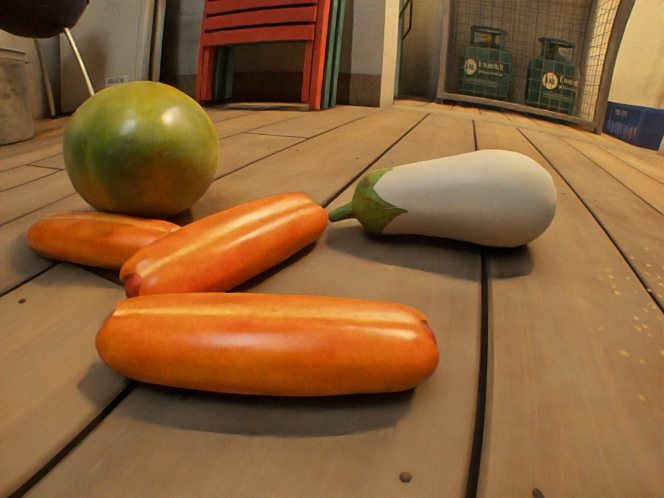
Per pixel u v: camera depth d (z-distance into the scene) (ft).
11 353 0.455
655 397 0.421
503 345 0.553
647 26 4.463
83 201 1.079
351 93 3.851
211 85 3.556
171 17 4.139
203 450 0.371
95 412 0.392
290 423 0.421
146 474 0.327
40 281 0.642
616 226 1.069
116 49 3.608
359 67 3.708
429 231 0.833
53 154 1.810
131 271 0.539
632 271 0.786
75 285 0.646
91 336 0.520
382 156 1.711
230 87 3.818
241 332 0.414
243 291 0.673
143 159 0.649
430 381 0.489
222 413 0.425
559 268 0.791
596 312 0.627
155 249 0.571
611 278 0.748
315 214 0.797
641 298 0.665
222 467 0.353
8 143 2.205
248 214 0.702
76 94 4.055
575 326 0.591
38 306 0.568
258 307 0.457
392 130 2.423
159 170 0.679
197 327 0.416
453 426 0.416
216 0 3.196
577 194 1.393
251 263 0.652
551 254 0.857
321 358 0.403
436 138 2.270
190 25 4.111
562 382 0.468
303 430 0.412
